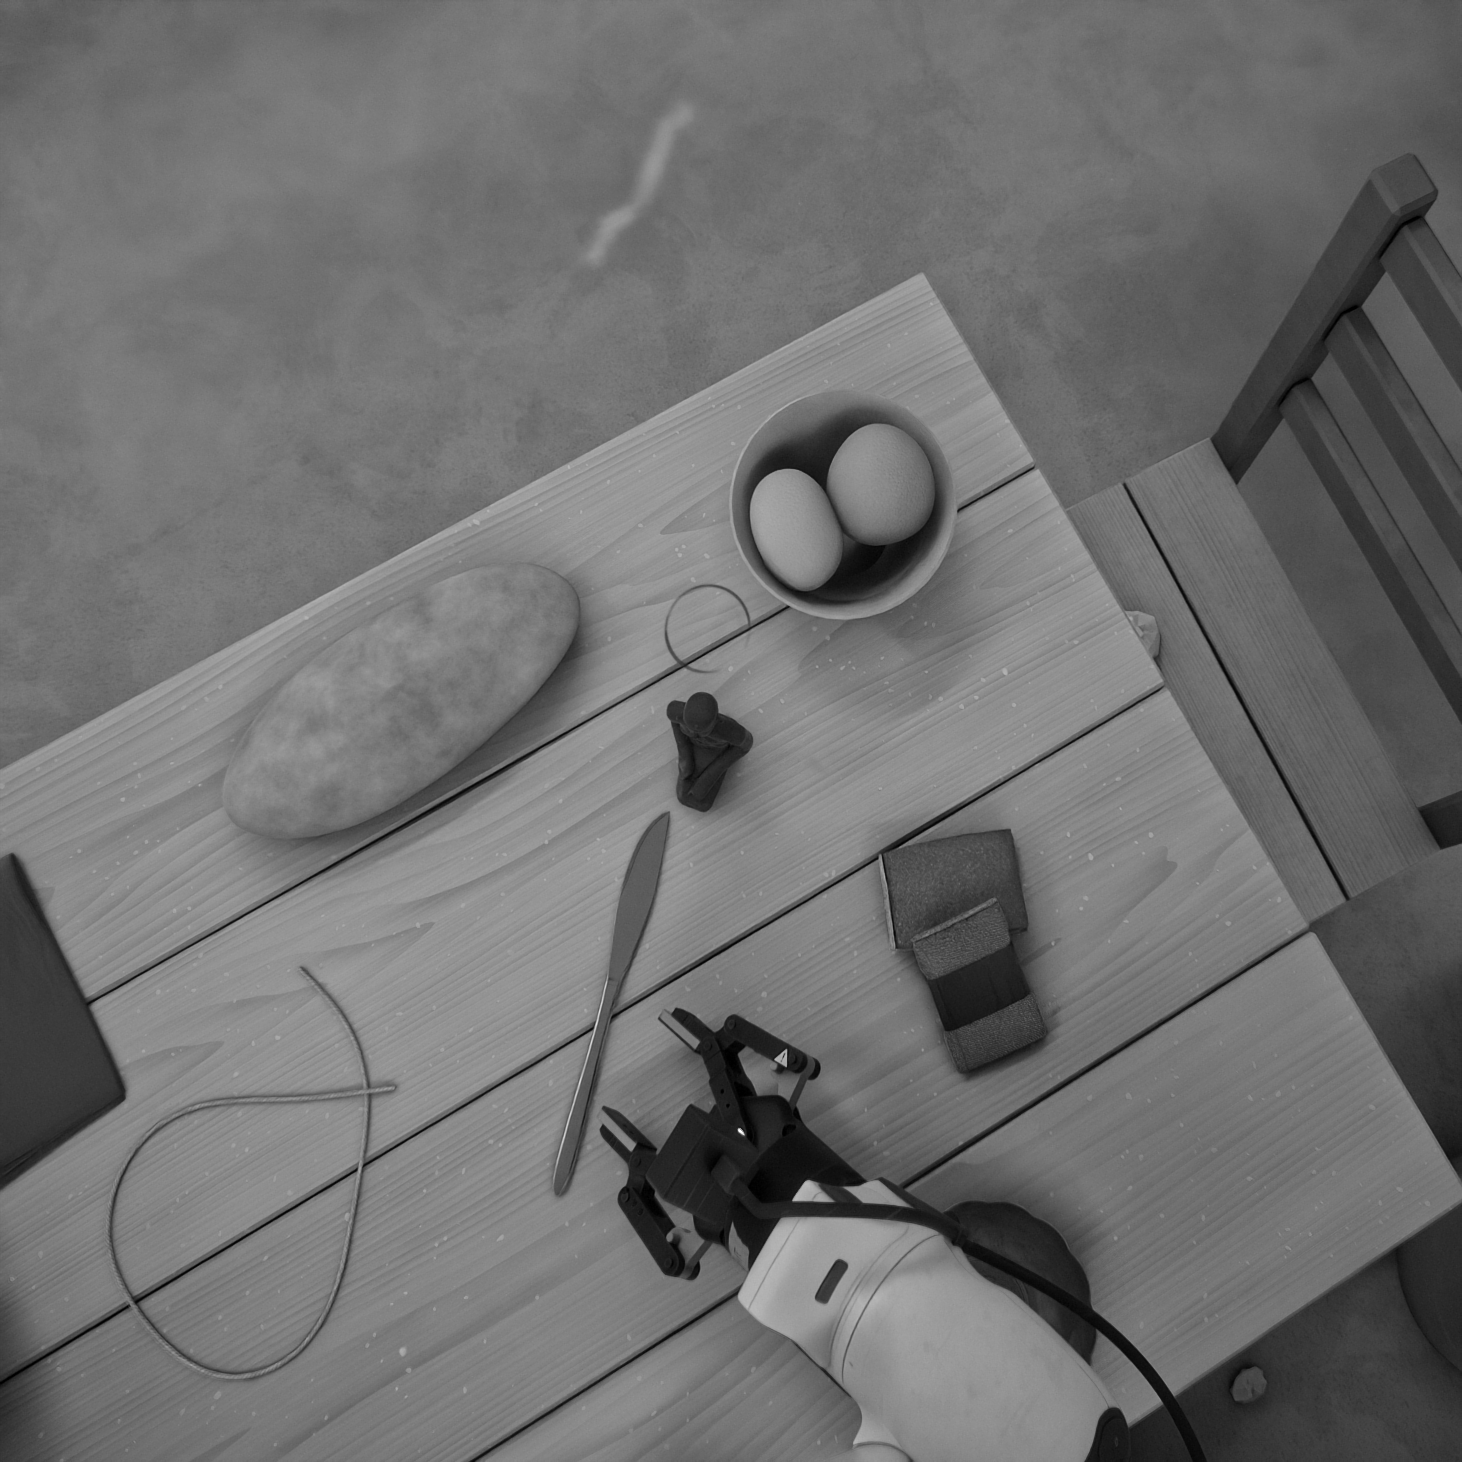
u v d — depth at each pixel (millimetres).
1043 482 1003
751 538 941
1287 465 1802
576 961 919
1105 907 924
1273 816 1237
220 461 1819
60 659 1751
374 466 1815
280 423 1832
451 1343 860
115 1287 870
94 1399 853
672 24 1986
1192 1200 877
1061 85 1954
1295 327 1095
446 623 921
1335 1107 890
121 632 1759
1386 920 1651
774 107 1949
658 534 996
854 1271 717
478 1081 900
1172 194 1907
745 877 932
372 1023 910
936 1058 900
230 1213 880
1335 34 1971
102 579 1778
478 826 943
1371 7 1982
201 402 1841
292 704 913
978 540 992
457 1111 897
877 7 1990
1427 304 935
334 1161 888
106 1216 881
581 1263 871
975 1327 691
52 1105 893
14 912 920
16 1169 886
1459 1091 1600
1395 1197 876
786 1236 699
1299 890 1220
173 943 924
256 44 1985
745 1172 757
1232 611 1287
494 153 1934
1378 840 1231
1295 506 1788
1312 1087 894
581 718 962
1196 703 1264
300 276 1888
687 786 933
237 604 1767
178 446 1825
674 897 929
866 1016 908
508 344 1858
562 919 926
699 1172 739
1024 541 992
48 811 948
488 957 920
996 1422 662
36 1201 883
